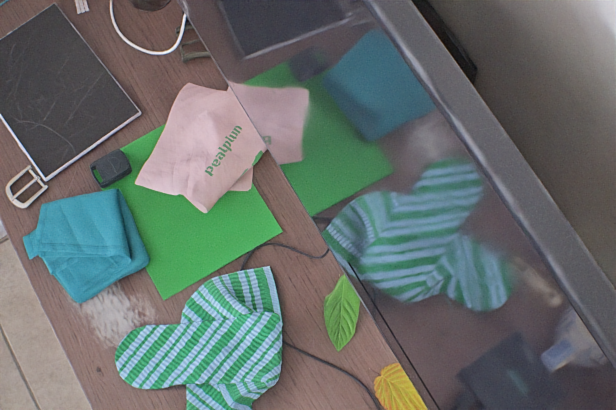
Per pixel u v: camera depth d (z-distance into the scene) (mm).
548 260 526
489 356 724
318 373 1349
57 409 1890
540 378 636
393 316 975
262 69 965
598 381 541
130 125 1489
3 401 1897
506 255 582
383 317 1024
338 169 877
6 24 1559
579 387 574
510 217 545
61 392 1901
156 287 1395
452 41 807
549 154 752
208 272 1401
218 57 1164
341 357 1356
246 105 1150
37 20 1550
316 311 1380
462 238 644
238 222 1427
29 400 1897
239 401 1323
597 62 616
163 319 1381
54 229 1413
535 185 539
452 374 863
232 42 1038
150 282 1401
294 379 1347
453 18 792
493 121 553
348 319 1368
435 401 992
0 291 1977
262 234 1420
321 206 1035
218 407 1331
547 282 541
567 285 520
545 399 648
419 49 570
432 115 580
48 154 1466
